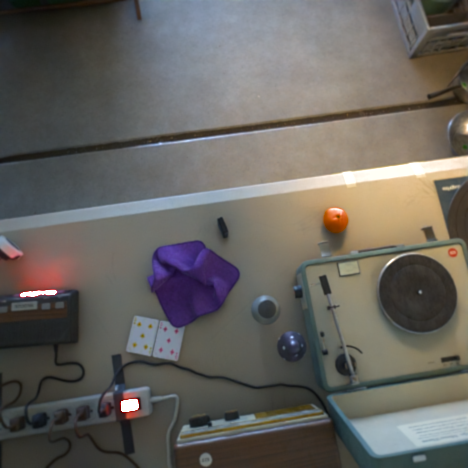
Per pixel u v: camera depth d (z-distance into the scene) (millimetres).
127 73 2002
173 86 1991
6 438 928
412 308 945
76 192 1863
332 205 1100
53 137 1919
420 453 651
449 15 2031
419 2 1892
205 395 988
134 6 2086
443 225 1095
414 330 934
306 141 1943
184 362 1003
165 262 1036
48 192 1860
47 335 951
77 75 1993
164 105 1968
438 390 919
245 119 1961
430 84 2024
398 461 649
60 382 987
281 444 815
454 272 988
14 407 973
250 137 1941
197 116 1959
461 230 1086
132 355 1004
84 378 990
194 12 2086
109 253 1059
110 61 2014
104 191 1867
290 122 1970
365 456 685
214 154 1918
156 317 1026
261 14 2092
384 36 2079
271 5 2106
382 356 941
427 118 1983
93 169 1889
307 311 973
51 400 978
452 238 1081
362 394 910
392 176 1124
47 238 1064
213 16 2084
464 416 847
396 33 2085
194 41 2049
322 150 1934
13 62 2001
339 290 972
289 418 835
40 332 952
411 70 2039
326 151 1934
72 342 969
